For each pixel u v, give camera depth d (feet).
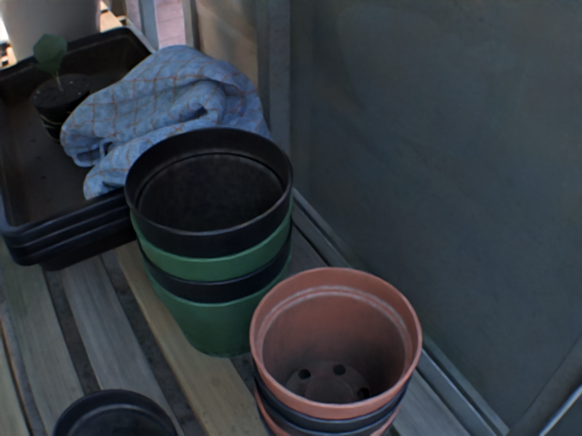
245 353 1.424
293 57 2.330
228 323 1.254
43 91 1.910
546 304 1.464
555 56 1.129
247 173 1.323
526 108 1.295
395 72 1.748
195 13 3.174
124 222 1.558
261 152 1.275
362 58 1.883
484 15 1.291
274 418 0.951
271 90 2.148
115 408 0.905
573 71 1.094
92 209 1.467
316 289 1.048
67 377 1.362
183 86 1.779
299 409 0.854
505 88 1.337
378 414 0.881
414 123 1.764
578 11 0.986
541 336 1.521
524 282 1.531
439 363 2.064
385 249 2.231
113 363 1.404
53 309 1.535
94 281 1.617
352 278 1.024
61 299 2.625
